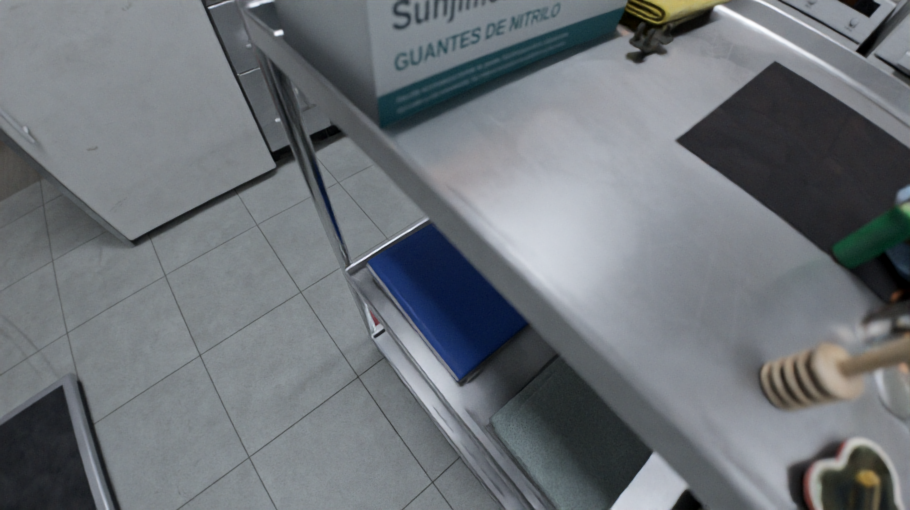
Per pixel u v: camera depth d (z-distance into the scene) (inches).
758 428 4.50
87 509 26.24
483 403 18.21
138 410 32.86
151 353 35.91
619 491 14.12
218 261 42.27
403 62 6.35
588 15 8.99
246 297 40.04
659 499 16.17
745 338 5.21
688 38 10.71
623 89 8.62
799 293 5.71
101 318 37.45
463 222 5.11
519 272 4.63
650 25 10.28
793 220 6.59
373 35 5.55
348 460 32.16
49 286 38.97
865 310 5.61
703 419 4.54
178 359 35.82
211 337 37.33
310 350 37.35
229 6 31.55
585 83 8.63
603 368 4.25
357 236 45.34
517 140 7.26
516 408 15.89
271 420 33.49
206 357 36.17
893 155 8.37
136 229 40.52
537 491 16.20
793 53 11.20
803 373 4.17
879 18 22.99
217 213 46.05
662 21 9.64
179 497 29.38
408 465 32.27
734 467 4.23
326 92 6.62
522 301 4.99
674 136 7.75
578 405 15.90
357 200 48.46
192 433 32.27
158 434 31.92
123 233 39.70
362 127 6.16
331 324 39.01
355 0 5.25
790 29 11.29
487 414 17.94
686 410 4.60
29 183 47.36
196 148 38.95
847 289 5.83
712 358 5.01
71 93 27.16
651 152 7.38
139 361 35.36
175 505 29.02
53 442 28.57
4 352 34.36
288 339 37.81
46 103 26.26
